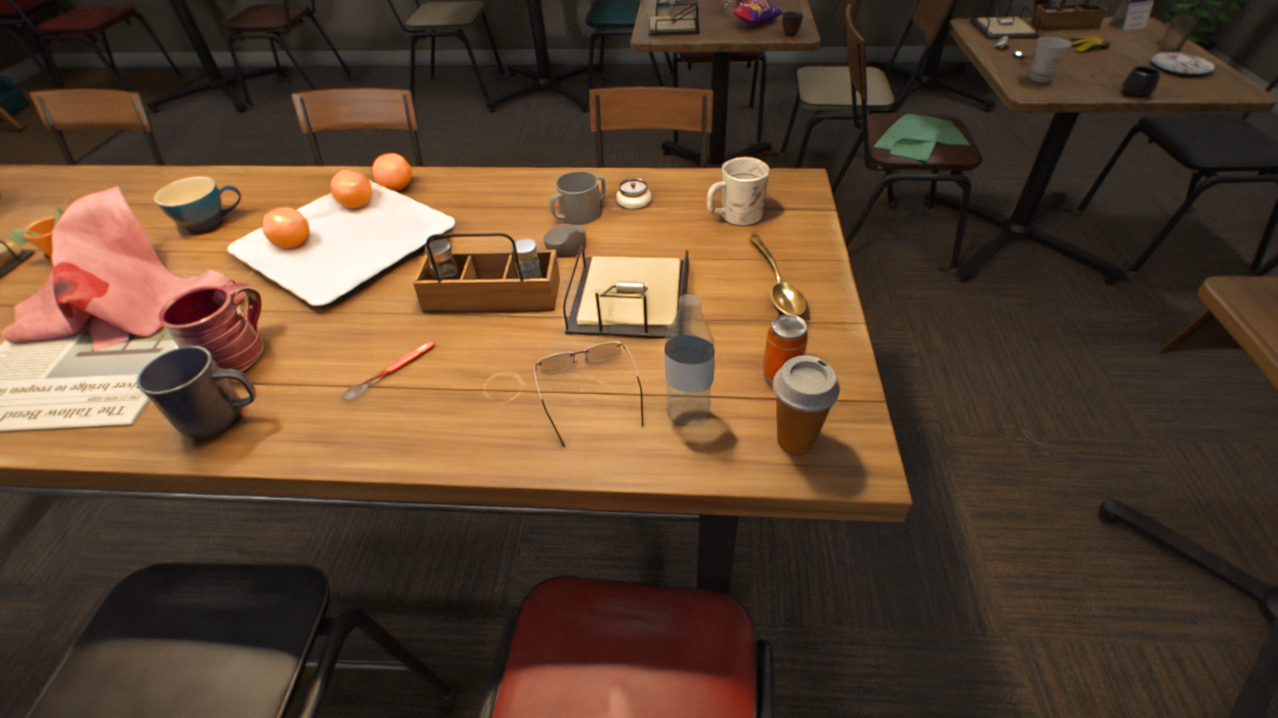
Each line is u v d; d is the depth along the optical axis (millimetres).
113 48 4356
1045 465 1879
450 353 970
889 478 788
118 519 1844
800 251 1128
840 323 995
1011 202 2886
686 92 1693
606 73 4102
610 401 891
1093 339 2246
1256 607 1566
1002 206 2865
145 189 1358
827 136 3394
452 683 1498
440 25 3500
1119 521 1743
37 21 4262
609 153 3333
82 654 935
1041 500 1796
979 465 1886
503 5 4004
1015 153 3203
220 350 915
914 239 2706
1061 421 1993
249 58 4336
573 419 870
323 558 1736
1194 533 1711
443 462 825
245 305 1068
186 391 800
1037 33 2316
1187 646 1507
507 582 1671
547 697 868
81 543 1792
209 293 942
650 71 4104
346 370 951
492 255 1053
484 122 3643
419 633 1584
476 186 1324
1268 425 1957
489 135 3524
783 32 2403
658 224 1203
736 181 1126
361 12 4089
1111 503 1717
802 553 1704
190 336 887
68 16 3739
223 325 906
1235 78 1989
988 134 3355
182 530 1811
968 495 1815
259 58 4331
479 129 3581
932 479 1856
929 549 1701
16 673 1544
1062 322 2313
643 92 1709
